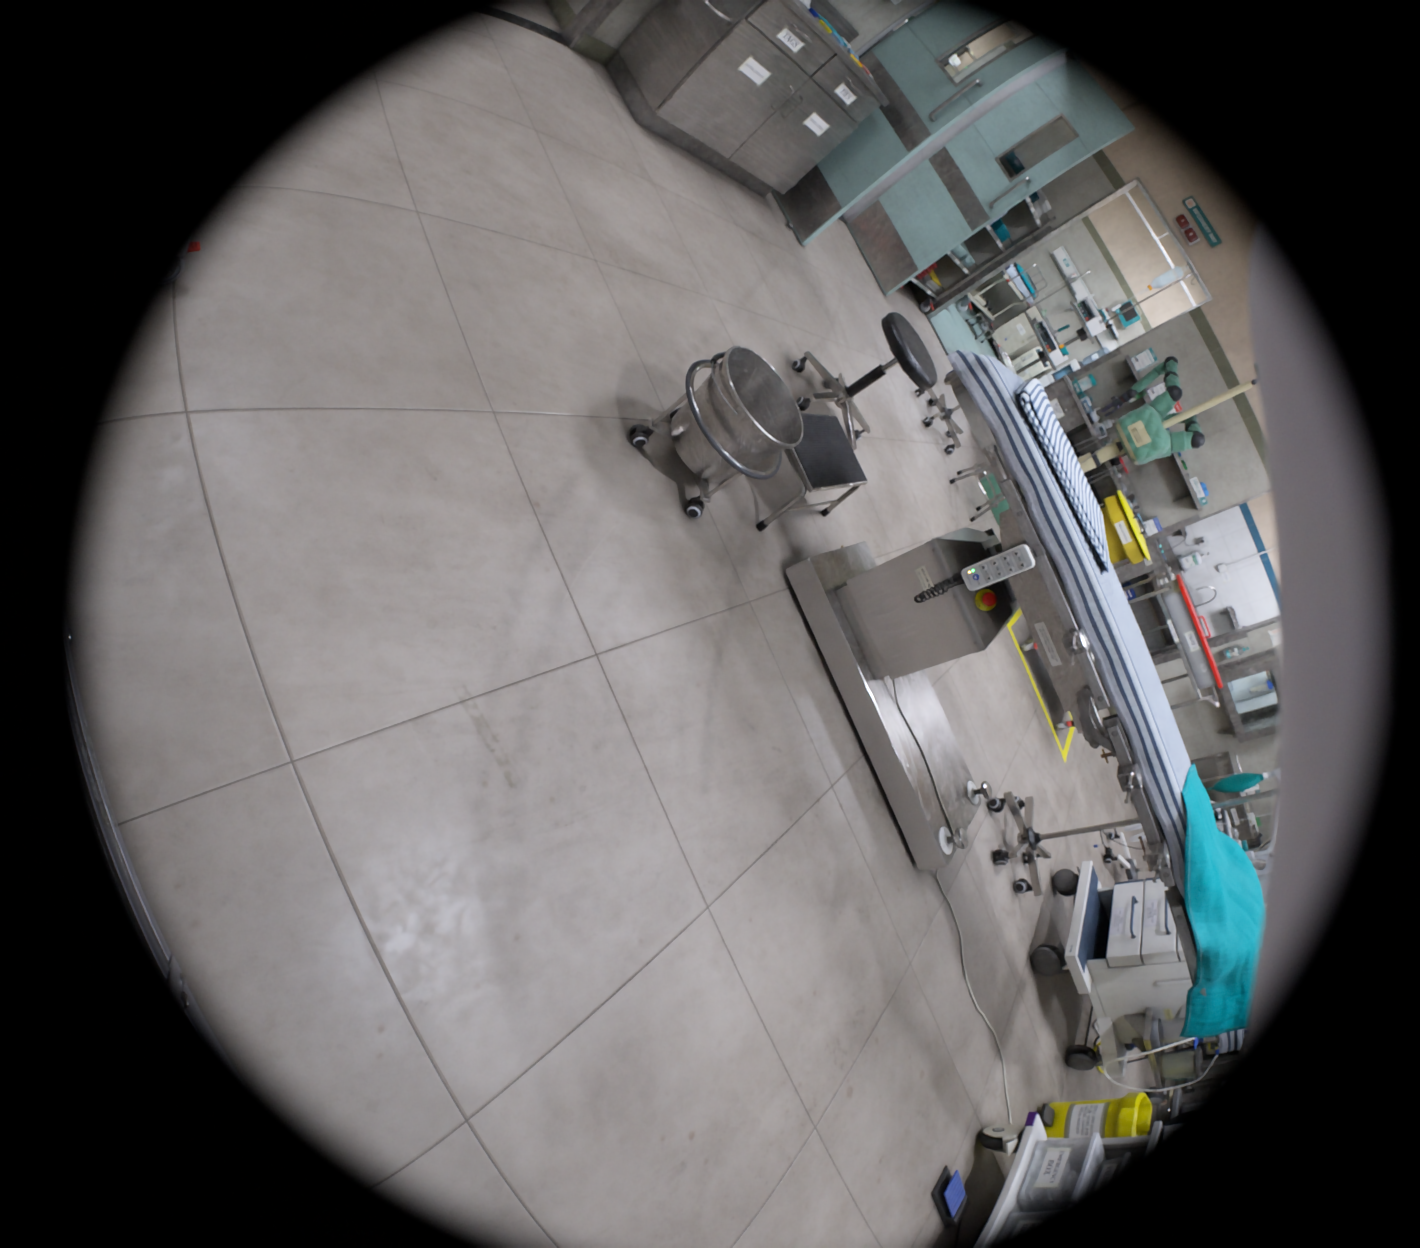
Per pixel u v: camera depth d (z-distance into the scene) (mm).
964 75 4513
